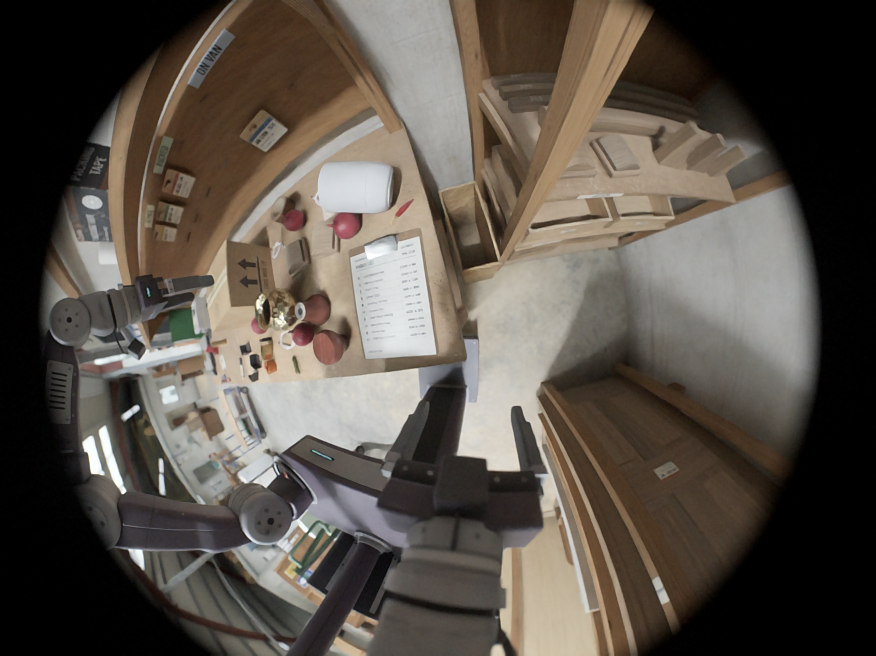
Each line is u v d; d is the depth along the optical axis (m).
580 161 0.222
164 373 2.936
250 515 0.140
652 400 0.616
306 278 0.540
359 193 0.329
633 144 0.186
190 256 0.481
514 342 1.250
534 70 0.195
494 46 0.143
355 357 0.526
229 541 0.087
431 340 0.453
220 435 4.520
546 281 1.132
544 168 0.200
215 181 0.278
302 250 0.504
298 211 0.464
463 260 1.248
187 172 0.177
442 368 1.155
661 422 0.466
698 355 0.384
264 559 2.272
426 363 0.470
